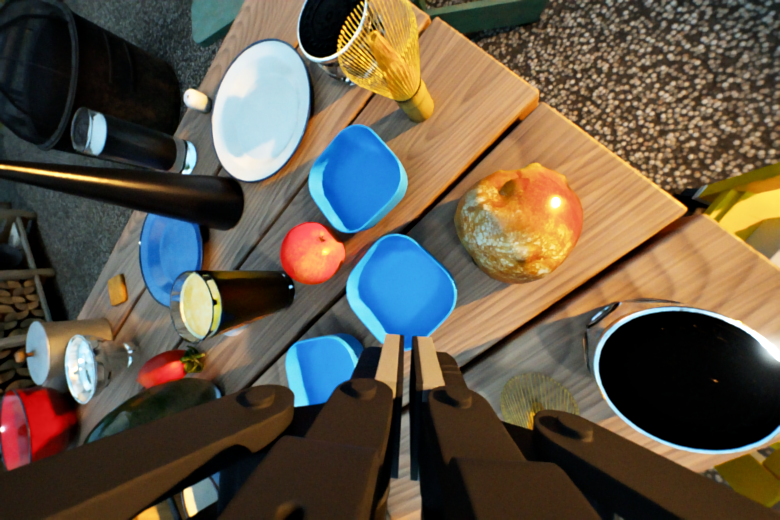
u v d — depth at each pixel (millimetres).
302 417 52
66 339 528
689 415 161
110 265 603
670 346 165
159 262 510
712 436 157
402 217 302
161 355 428
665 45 767
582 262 231
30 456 577
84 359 493
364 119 323
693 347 161
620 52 810
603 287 224
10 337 2225
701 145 736
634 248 240
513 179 213
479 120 266
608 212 223
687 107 748
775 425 147
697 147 739
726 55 716
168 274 499
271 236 389
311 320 362
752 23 696
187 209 357
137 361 543
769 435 148
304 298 362
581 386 231
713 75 726
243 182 415
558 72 878
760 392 149
